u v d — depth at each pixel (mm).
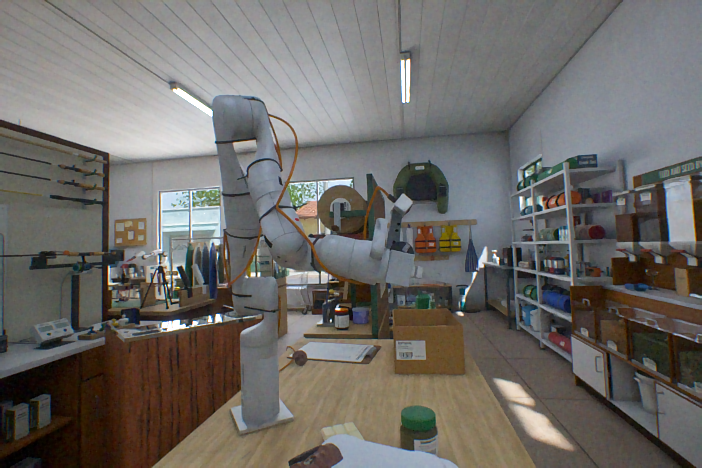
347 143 7097
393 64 4040
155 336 1515
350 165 7085
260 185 637
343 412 846
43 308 2019
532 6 3085
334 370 1143
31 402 1617
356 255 587
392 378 1056
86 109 4967
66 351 1686
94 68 3881
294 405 893
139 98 4682
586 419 2386
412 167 6601
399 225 613
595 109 3551
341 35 3448
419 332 1090
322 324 1889
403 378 1052
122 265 7677
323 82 4437
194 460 667
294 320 6134
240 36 3403
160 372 1521
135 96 4617
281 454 679
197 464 654
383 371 1118
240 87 4488
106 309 2440
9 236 1859
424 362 1083
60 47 3464
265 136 703
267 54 3742
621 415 2387
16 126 1910
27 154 1965
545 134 4838
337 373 1115
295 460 424
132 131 5939
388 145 6967
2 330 1795
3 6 2852
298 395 954
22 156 1939
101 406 1860
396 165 6918
